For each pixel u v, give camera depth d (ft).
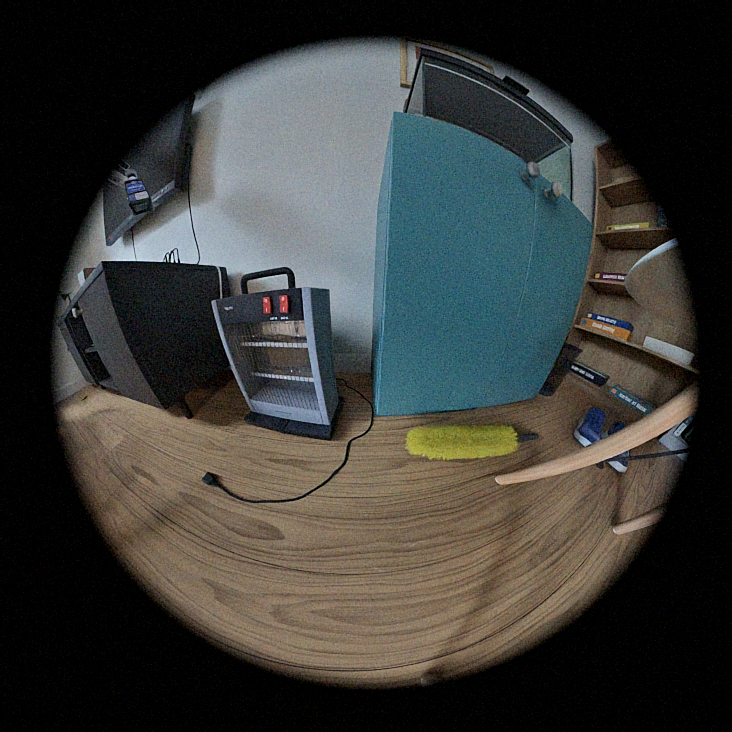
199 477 0.600
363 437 1.220
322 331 0.946
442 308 0.789
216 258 1.313
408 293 0.744
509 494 0.671
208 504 0.482
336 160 0.972
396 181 0.467
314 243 1.461
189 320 0.965
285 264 1.534
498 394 1.171
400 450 1.110
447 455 0.922
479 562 0.368
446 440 0.932
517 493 0.659
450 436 0.961
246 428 1.123
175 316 0.801
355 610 0.230
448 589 0.287
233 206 1.038
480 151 0.341
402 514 0.671
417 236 0.606
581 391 1.753
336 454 1.047
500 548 0.398
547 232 0.530
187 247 1.110
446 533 0.546
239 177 0.856
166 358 0.744
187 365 0.975
